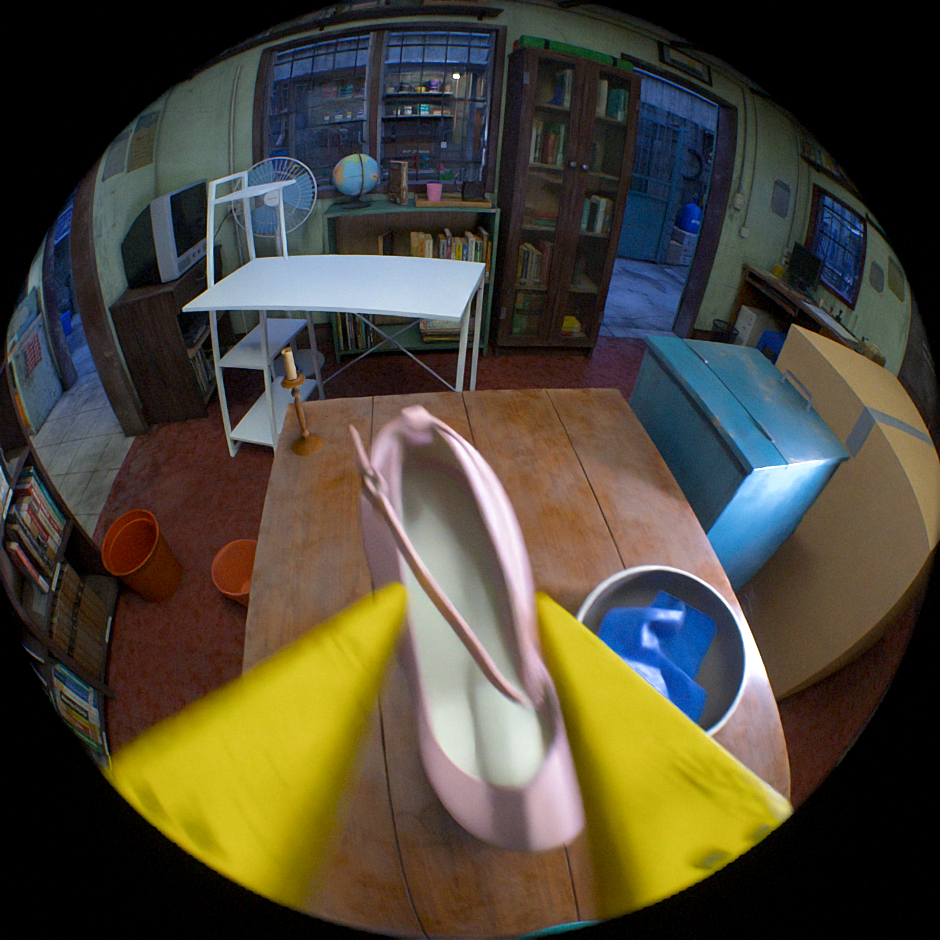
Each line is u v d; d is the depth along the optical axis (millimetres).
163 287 1367
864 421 677
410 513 206
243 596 1073
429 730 170
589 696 66
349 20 929
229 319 2124
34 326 1437
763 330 2469
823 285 2015
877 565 582
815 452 575
